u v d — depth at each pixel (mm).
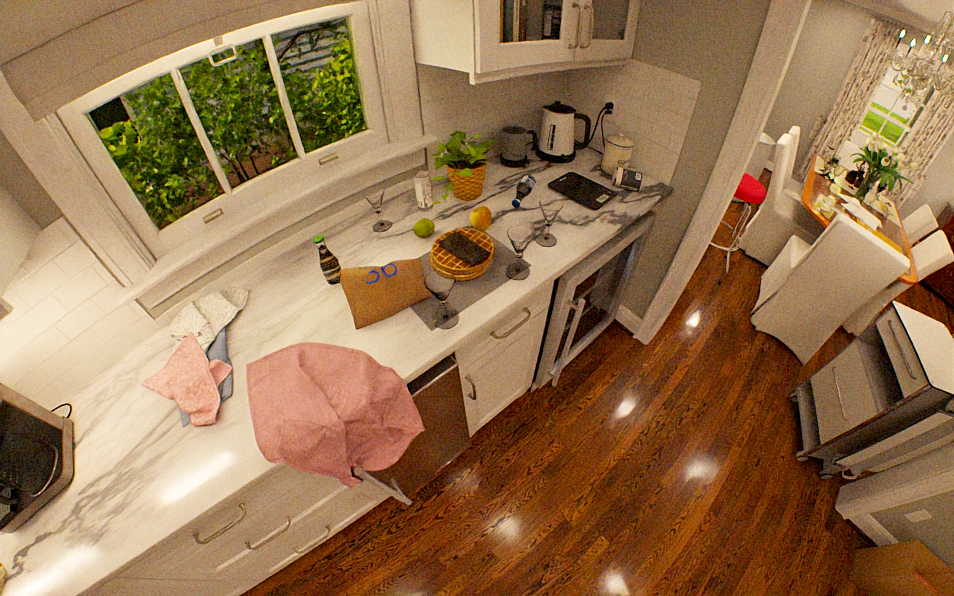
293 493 722
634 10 882
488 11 615
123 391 630
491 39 672
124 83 429
